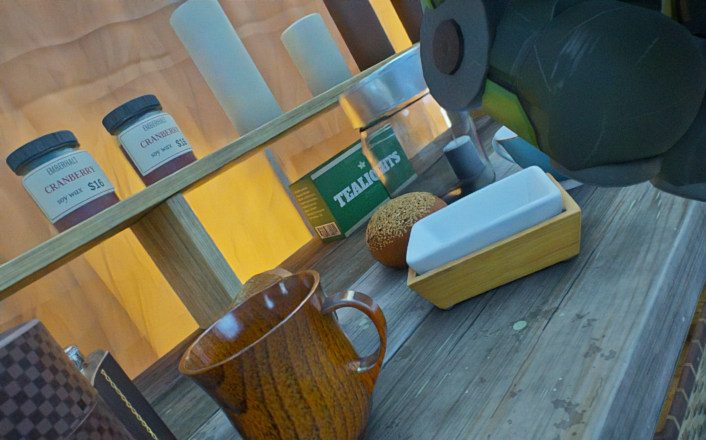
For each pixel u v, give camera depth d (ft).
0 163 2.146
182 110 2.720
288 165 3.125
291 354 0.727
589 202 1.216
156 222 1.794
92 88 2.455
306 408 0.740
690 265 0.888
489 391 0.785
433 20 0.175
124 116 1.774
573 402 0.671
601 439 0.609
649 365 0.723
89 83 2.451
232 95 2.158
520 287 1.026
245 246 2.797
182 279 1.985
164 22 2.723
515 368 0.801
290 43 2.396
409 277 1.095
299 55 2.402
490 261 1.017
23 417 0.520
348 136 3.419
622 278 0.863
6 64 2.229
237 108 2.176
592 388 0.675
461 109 0.171
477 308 1.044
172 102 2.678
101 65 2.494
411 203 1.444
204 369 0.710
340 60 2.434
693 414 2.175
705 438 2.279
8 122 2.218
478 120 3.333
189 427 1.308
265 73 3.067
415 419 0.822
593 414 0.635
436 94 0.184
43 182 1.580
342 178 2.338
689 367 2.064
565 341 0.794
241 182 2.890
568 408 0.666
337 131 3.394
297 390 0.736
